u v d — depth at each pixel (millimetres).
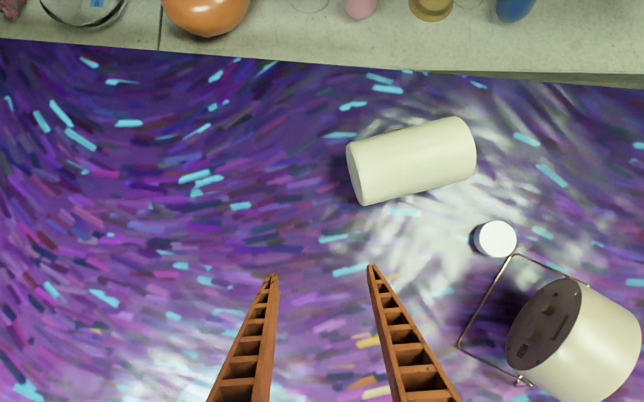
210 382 358
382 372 355
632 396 347
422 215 377
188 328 366
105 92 405
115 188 389
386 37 650
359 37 651
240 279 372
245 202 383
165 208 384
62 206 387
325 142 391
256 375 118
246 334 140
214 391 114
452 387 106
